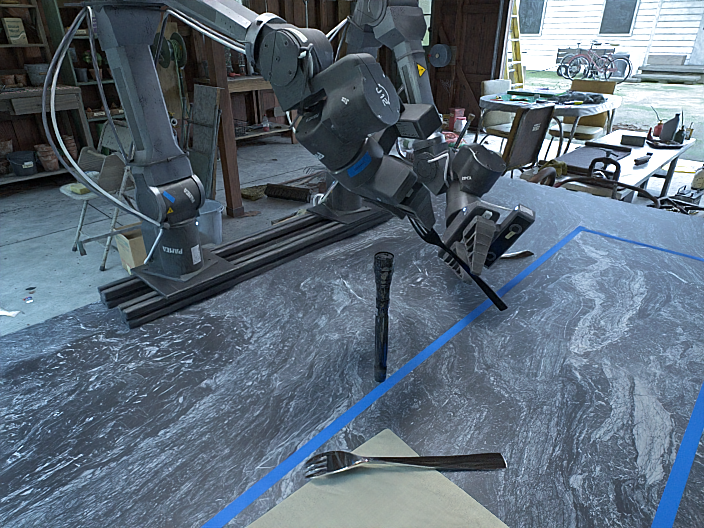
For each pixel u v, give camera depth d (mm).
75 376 569
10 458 459
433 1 6424
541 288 758
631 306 707
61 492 425
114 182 2683
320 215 974
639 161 3092
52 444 475
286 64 452
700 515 402
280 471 444
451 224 715
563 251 885
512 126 2902
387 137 519
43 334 648
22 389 548
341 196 959
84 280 2637
